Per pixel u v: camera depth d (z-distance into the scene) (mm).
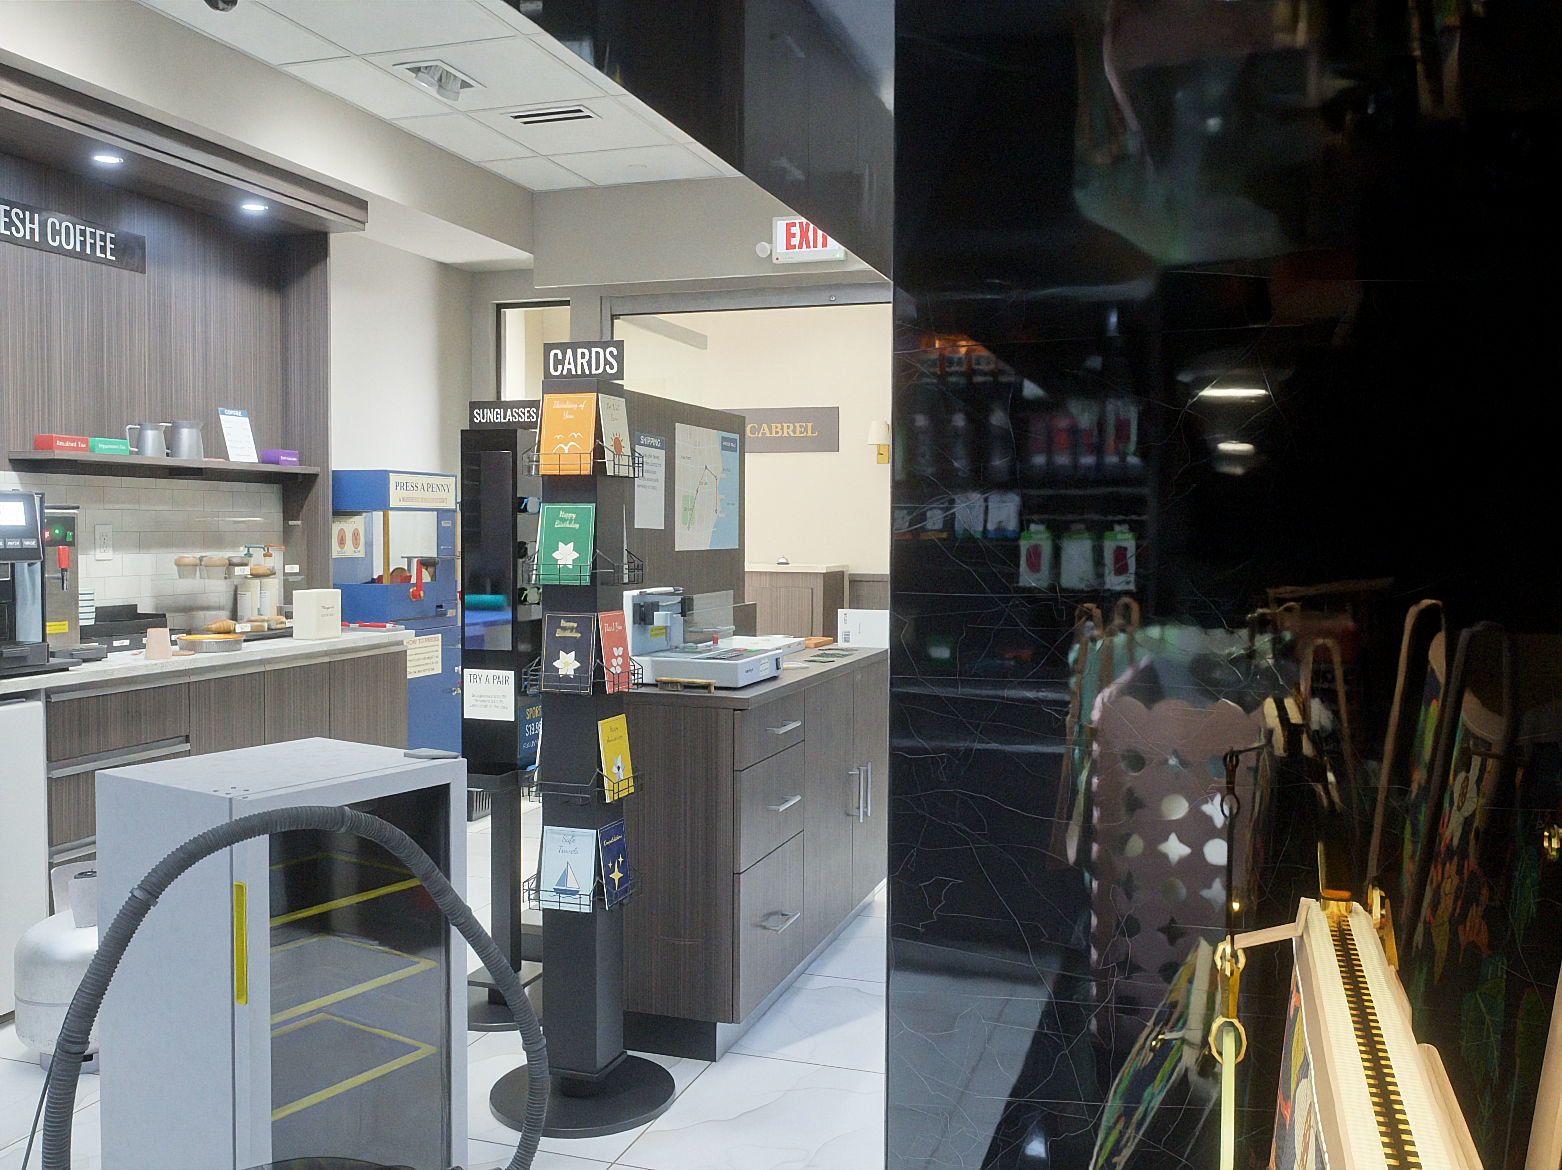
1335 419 461
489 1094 3053
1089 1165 497
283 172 4640
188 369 4764
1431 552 453
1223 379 472
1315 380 463
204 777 2369
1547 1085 338
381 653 4948
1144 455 482
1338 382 461
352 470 5240
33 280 4142
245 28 4100
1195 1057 483
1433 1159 210
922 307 505
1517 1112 451
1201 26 243
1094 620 489
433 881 1950
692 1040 3260
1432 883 457
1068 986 497
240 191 4500
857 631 4516
